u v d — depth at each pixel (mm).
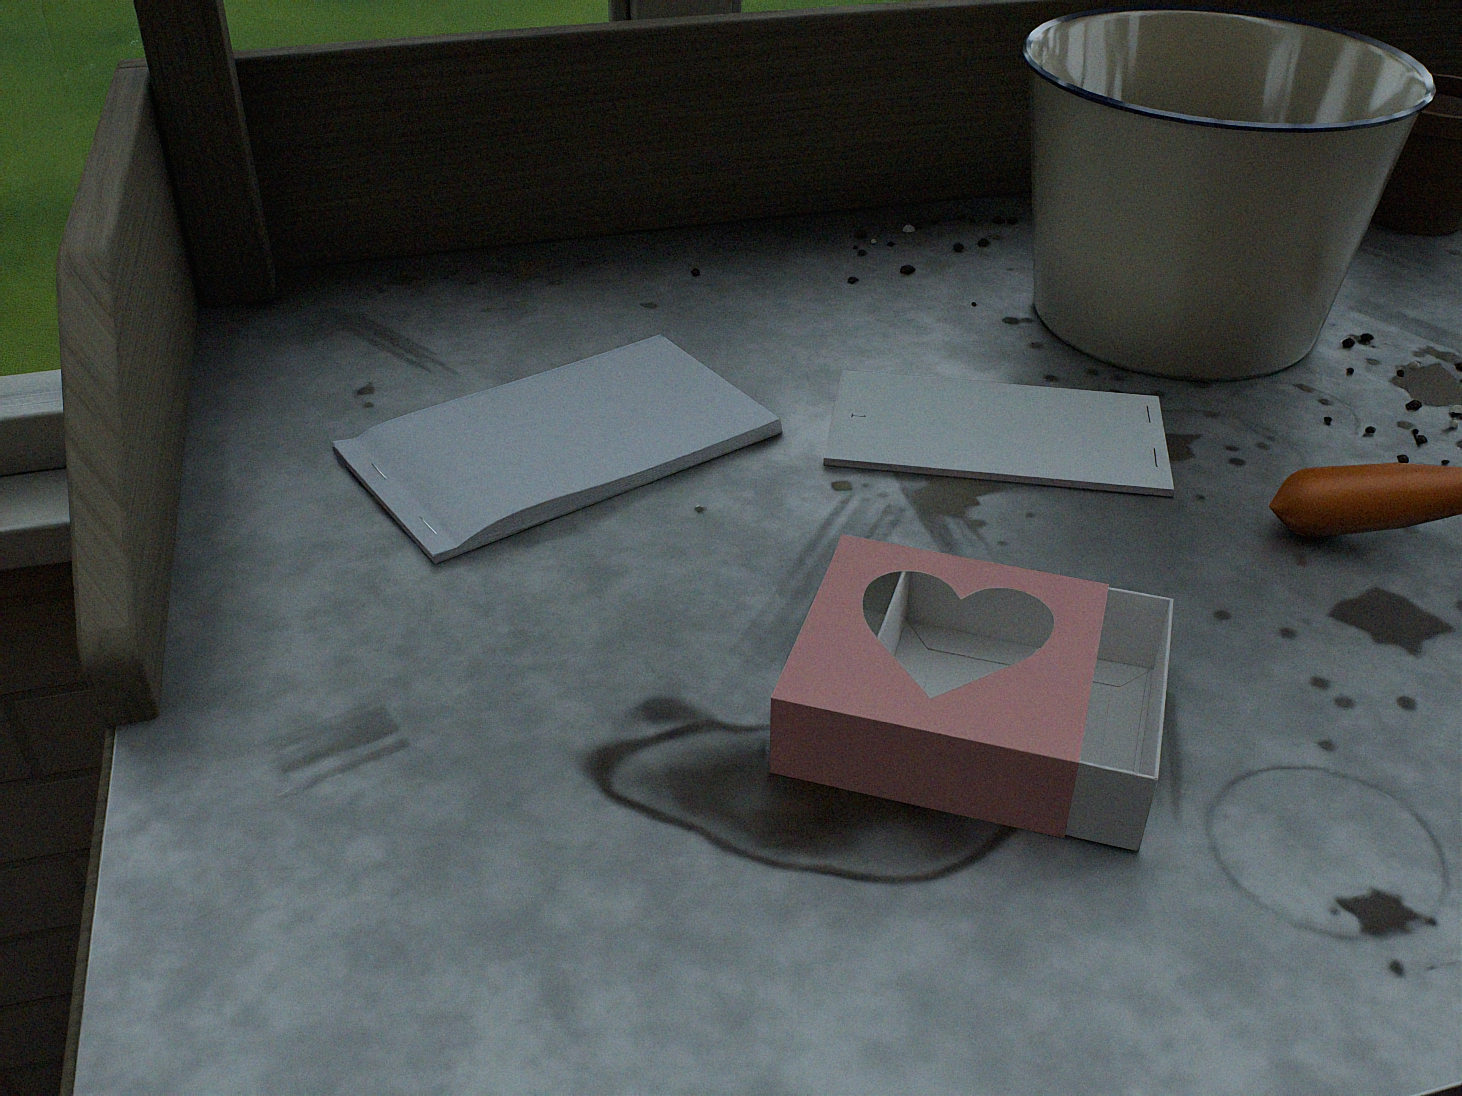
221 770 425
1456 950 371
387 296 693
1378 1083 338
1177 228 576
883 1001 358
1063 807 396
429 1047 346
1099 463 562
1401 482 507
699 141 735
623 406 591
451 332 661
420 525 524
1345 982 363
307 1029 350
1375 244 752
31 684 890
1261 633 480
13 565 801
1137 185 573
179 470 553
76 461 444
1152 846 401
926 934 376
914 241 750
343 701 450
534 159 717
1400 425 595
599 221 746
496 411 587
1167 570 510
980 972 366
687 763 428
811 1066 343
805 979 364
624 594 497
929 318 675
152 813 410
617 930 376
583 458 556
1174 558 516
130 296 502
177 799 415
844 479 559
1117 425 586
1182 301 598
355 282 706
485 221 729
